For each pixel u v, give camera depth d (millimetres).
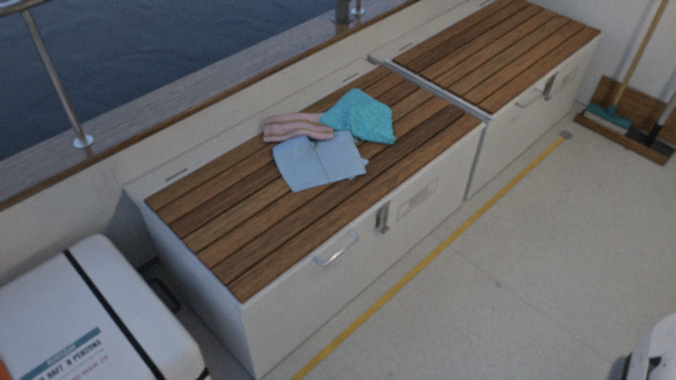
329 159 1680
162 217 1507
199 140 1764
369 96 1908
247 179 1621
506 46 2197
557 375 1679
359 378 1662
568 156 2417
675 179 2322
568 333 1784
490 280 1931
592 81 2601
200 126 1733
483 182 2242
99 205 1607
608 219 2150
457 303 1860
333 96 1929
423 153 1718
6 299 1365
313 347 1734
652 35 2287
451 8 2480
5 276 1499
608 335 1781
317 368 1683
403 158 1716
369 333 1773
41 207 1463
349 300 1849
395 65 2110
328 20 2025
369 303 1855
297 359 1704
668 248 2048
